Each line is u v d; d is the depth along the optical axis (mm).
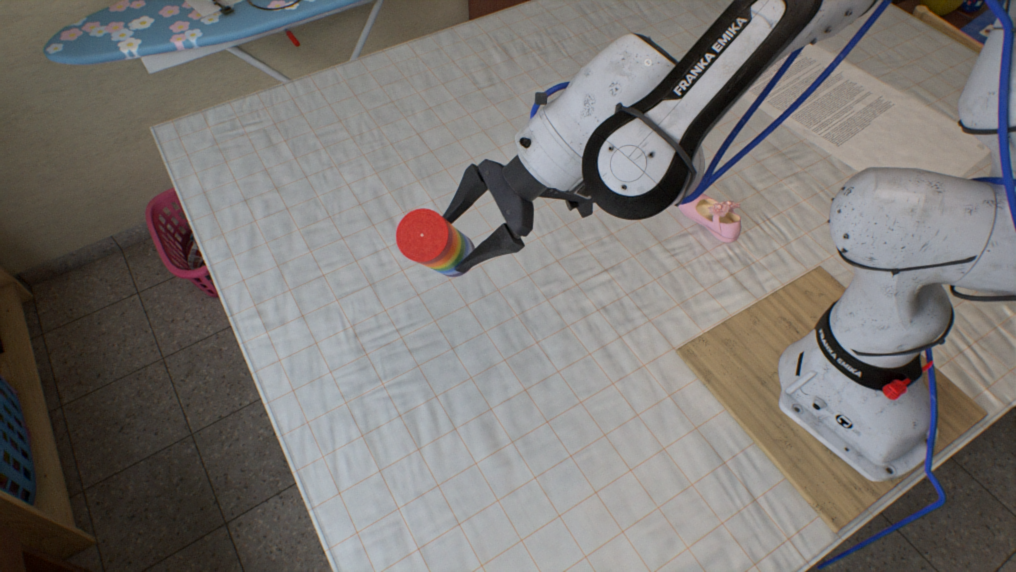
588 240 1100
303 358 960
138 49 1495
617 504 833
